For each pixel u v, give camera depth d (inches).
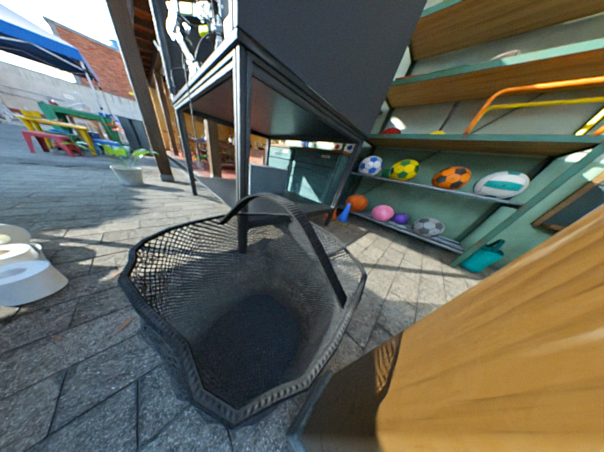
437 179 39.64
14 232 20.38
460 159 44.88
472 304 4.12
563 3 27.34
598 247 2.54
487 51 37.20
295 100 19.74
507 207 40.92
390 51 25.95
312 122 32.39
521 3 28.46
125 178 52.35
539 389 2.04
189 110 43.20
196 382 3.11
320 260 6.02
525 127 36.09
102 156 95.29
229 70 15.62
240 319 17.52
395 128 45.69
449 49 40.27
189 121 241.58
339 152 51.61
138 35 105.23
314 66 18.41
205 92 24.22
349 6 17.37
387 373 5.40
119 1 39.92
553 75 28.53
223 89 24.21
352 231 52.60
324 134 41.17
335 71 20.77
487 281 4.22
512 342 2.69
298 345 16.22
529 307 2.83
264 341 15.88
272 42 14.40
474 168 43.37
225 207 51.32
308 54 17.19
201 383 3.13
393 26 23.40
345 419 5.74
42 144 76.92
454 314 4.47
